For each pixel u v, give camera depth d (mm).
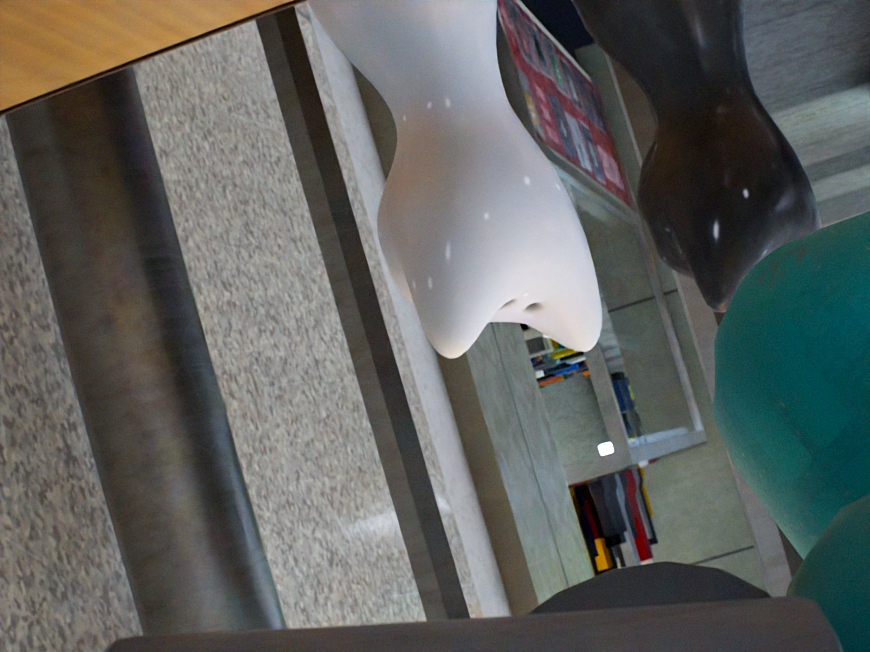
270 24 609
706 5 344
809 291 99
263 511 818
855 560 57
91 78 468
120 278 603
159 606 596
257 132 992
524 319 302
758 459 102
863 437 96
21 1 394
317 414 942
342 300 600
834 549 58
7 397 606
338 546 908
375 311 600
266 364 886
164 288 610
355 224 604
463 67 296
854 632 55
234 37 1004
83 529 632
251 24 1046
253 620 597
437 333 284
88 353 605
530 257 289
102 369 602
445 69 296
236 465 616
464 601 591
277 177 1003
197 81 915
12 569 572
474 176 288
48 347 650
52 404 639
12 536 579
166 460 597
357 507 960
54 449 630
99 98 613
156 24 440
